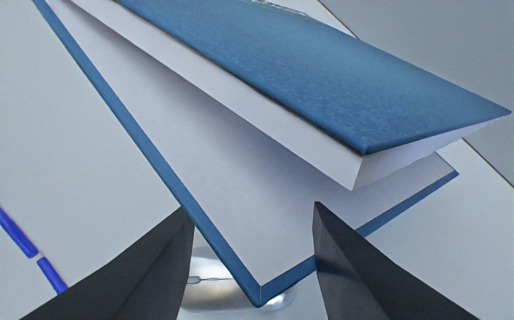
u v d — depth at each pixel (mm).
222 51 101
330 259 105
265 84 90
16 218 385
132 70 144
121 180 400
